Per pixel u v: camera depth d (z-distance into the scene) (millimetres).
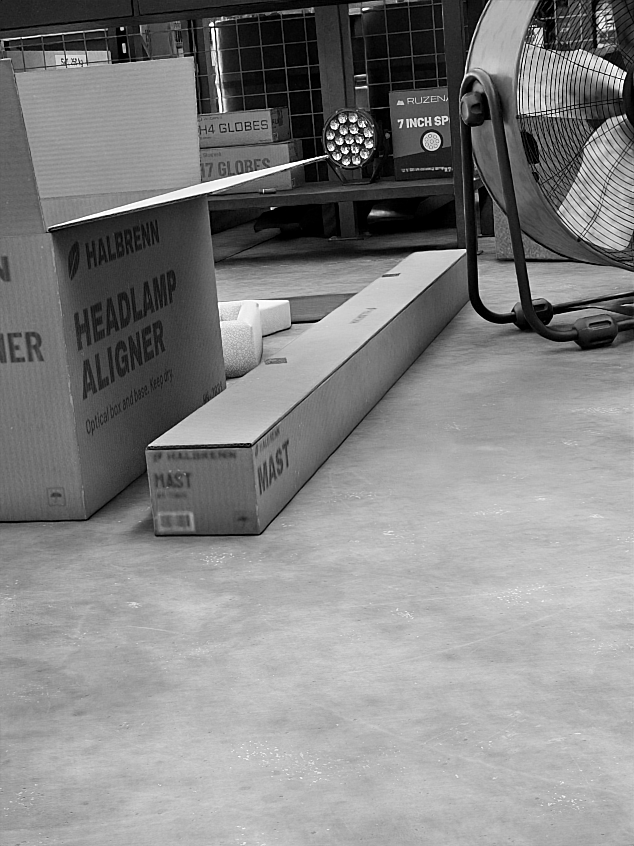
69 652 1414
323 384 2041
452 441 2093
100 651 1409
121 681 1332
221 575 1600
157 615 1494
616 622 1367
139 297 2072
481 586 1494
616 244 2787
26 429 1844
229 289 3924
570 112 2716
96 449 1895
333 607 1472
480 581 1509
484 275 3758
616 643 1318
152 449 1748
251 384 2044
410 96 4384
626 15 2725
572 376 2455
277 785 1106
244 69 5003
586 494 1779
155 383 2125
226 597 1529
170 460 1735
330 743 1169
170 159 2410
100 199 2443
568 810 1031
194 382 2304
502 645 1337
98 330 1916
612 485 1807
